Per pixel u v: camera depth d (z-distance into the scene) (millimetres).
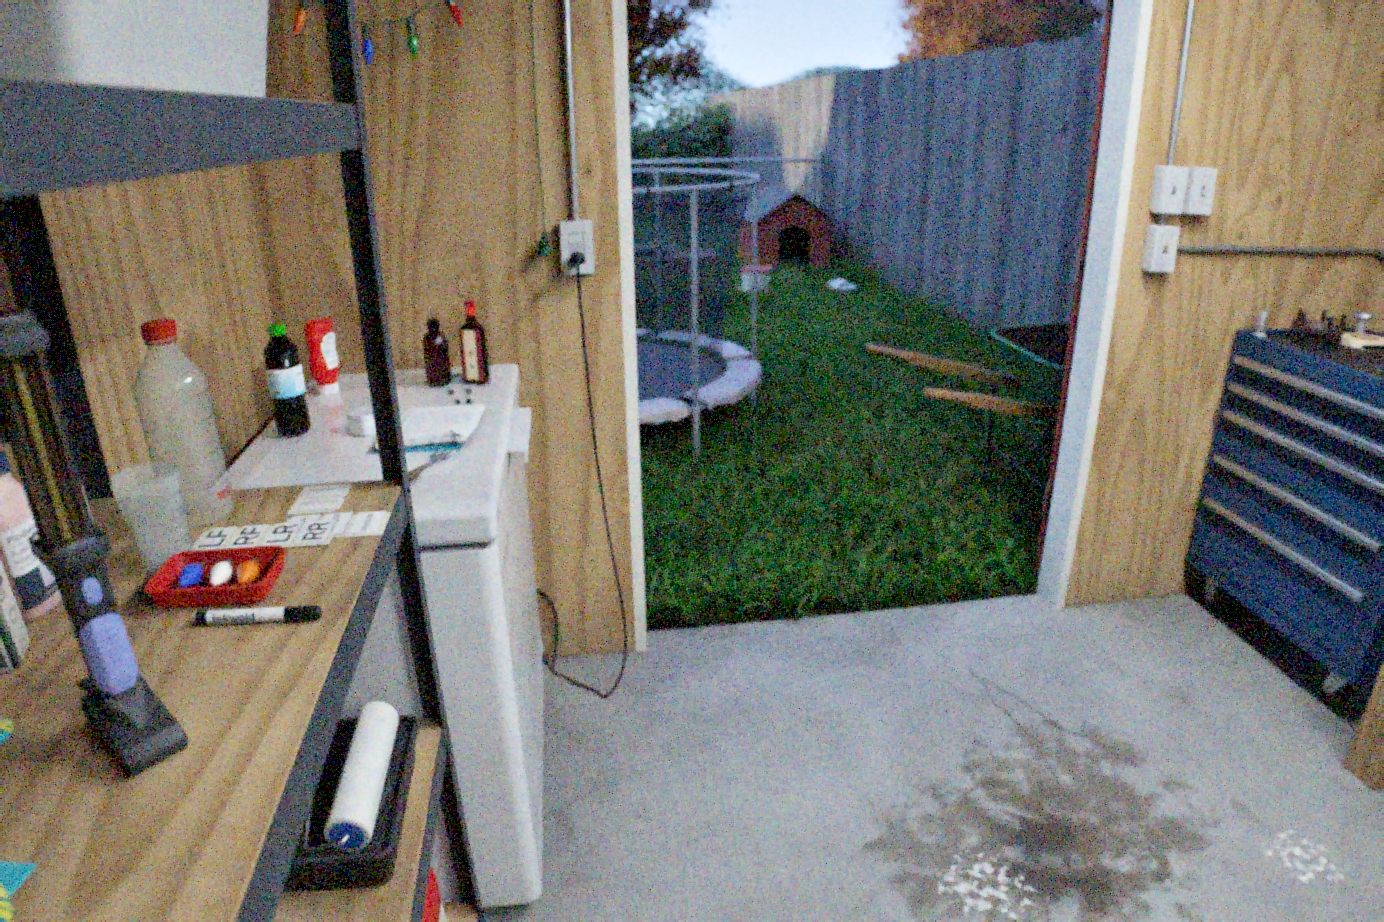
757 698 2205
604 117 1870
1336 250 2211
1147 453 2398
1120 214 2113
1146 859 1651
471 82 1803
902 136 6585
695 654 2393
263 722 685
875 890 1621
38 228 981
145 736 625
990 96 5129
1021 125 4803
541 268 1978
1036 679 2241
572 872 1678
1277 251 2189
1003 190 5096
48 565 567
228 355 1662
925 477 3437
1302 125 2084
